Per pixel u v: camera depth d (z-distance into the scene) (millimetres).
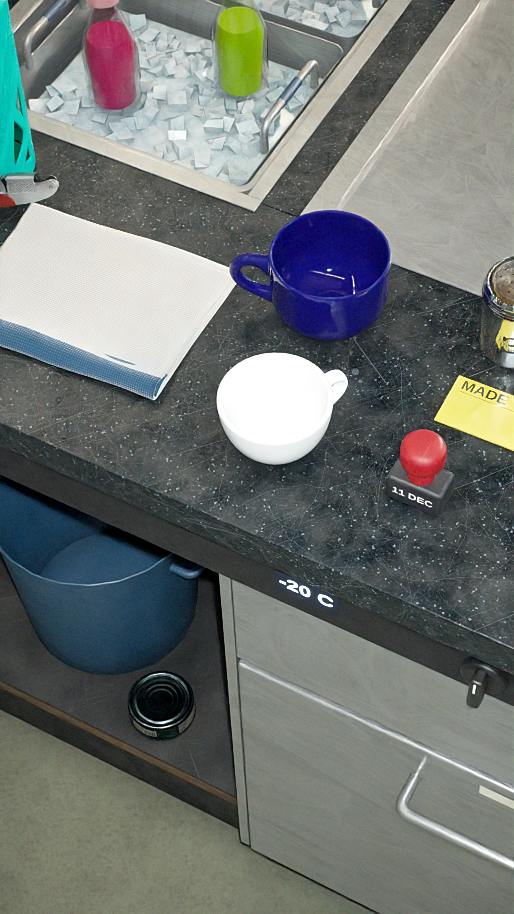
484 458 1405
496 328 1422
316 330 1446
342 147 1633
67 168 1625
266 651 1574
